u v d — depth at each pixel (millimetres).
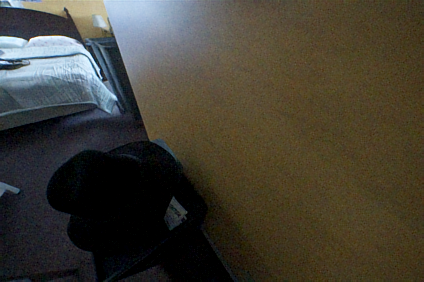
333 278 171
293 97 124
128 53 569
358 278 141
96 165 218
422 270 95
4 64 1119
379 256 116
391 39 68
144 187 304
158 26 267
